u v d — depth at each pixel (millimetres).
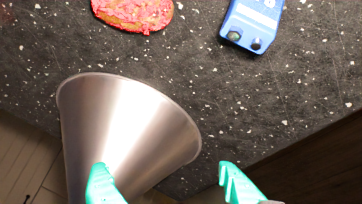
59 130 493
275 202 162
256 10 236
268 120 362
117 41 344
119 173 373
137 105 375
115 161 372
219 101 363
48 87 429
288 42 291
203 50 322
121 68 369
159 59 345
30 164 1993
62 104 412
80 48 365
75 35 354
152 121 378
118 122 374
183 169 474
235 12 231
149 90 377
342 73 297
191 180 488
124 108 374
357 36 270
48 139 2080
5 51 404
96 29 341
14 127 2032
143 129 376
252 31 233
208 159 441
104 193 185
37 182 1973
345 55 284
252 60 314
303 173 2110
